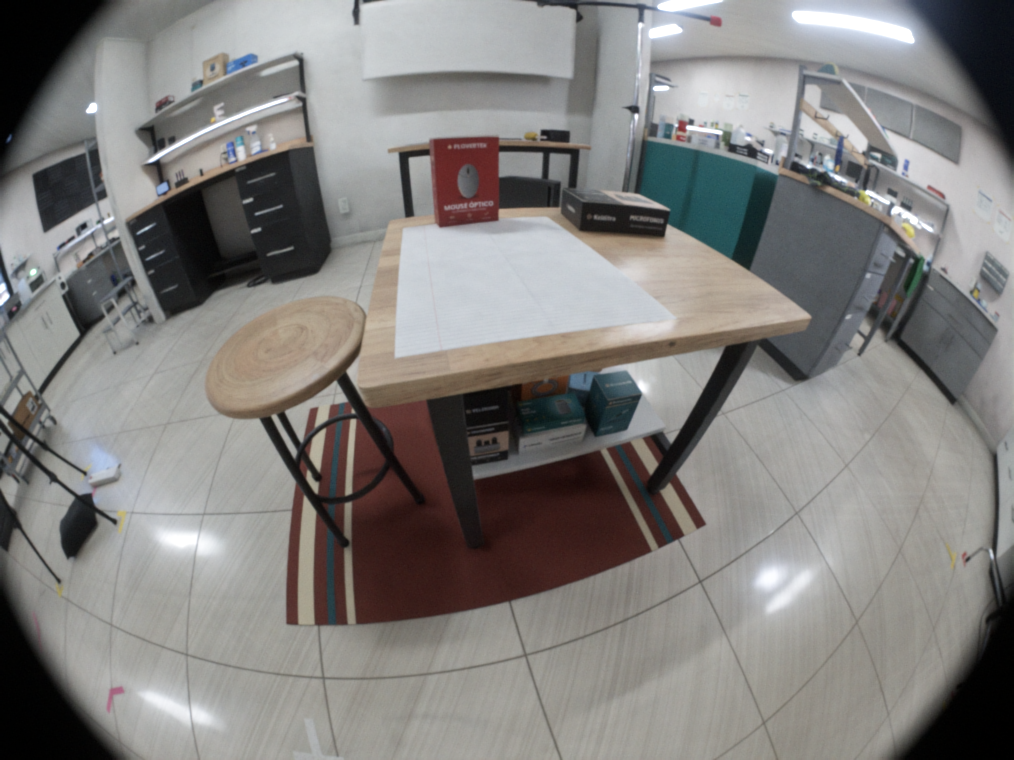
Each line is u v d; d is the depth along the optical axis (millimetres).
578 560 663
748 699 337
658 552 669
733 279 434
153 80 660
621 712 389
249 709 290
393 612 556
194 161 1347
